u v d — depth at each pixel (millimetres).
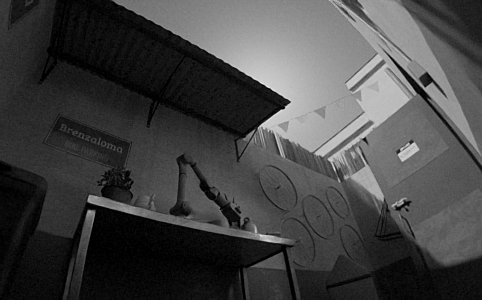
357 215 3466
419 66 925
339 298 1712
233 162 2550
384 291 2716
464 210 1634
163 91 2053
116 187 1178
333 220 2917
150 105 2303
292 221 2545
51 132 1511
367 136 2703
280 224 2314
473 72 400
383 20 864
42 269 1041
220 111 2473
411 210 2027
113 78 2055
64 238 1206
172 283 1436
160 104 2392
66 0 1412
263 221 2285
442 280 1588
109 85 2120
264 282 1852
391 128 2465
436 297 1574
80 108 1782
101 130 1791
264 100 2349
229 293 1620
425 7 382
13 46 1159
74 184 1426
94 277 1185
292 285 1330
